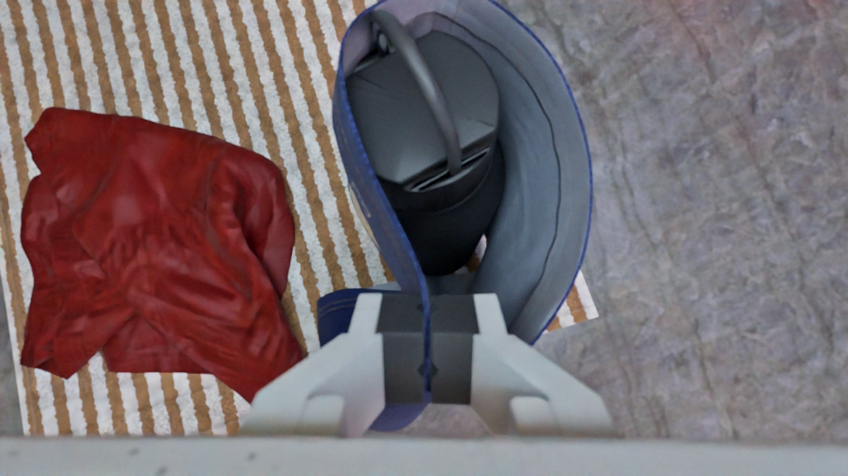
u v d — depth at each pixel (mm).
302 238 385
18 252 399
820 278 358
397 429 334
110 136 390
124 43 427
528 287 139
